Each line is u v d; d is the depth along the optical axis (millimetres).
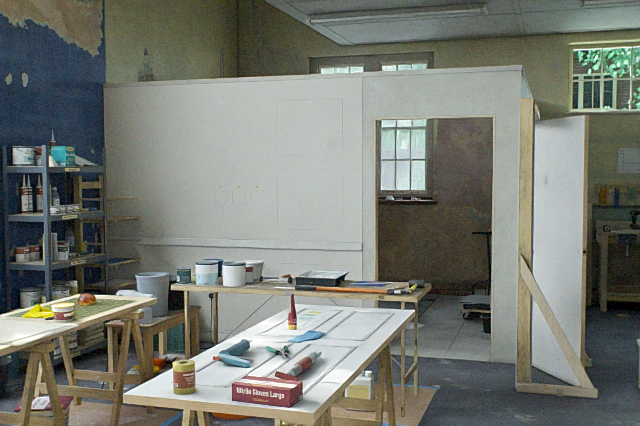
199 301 7007
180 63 8642
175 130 6976
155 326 5183
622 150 8793
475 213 9349
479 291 8974
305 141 6599
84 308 4617
